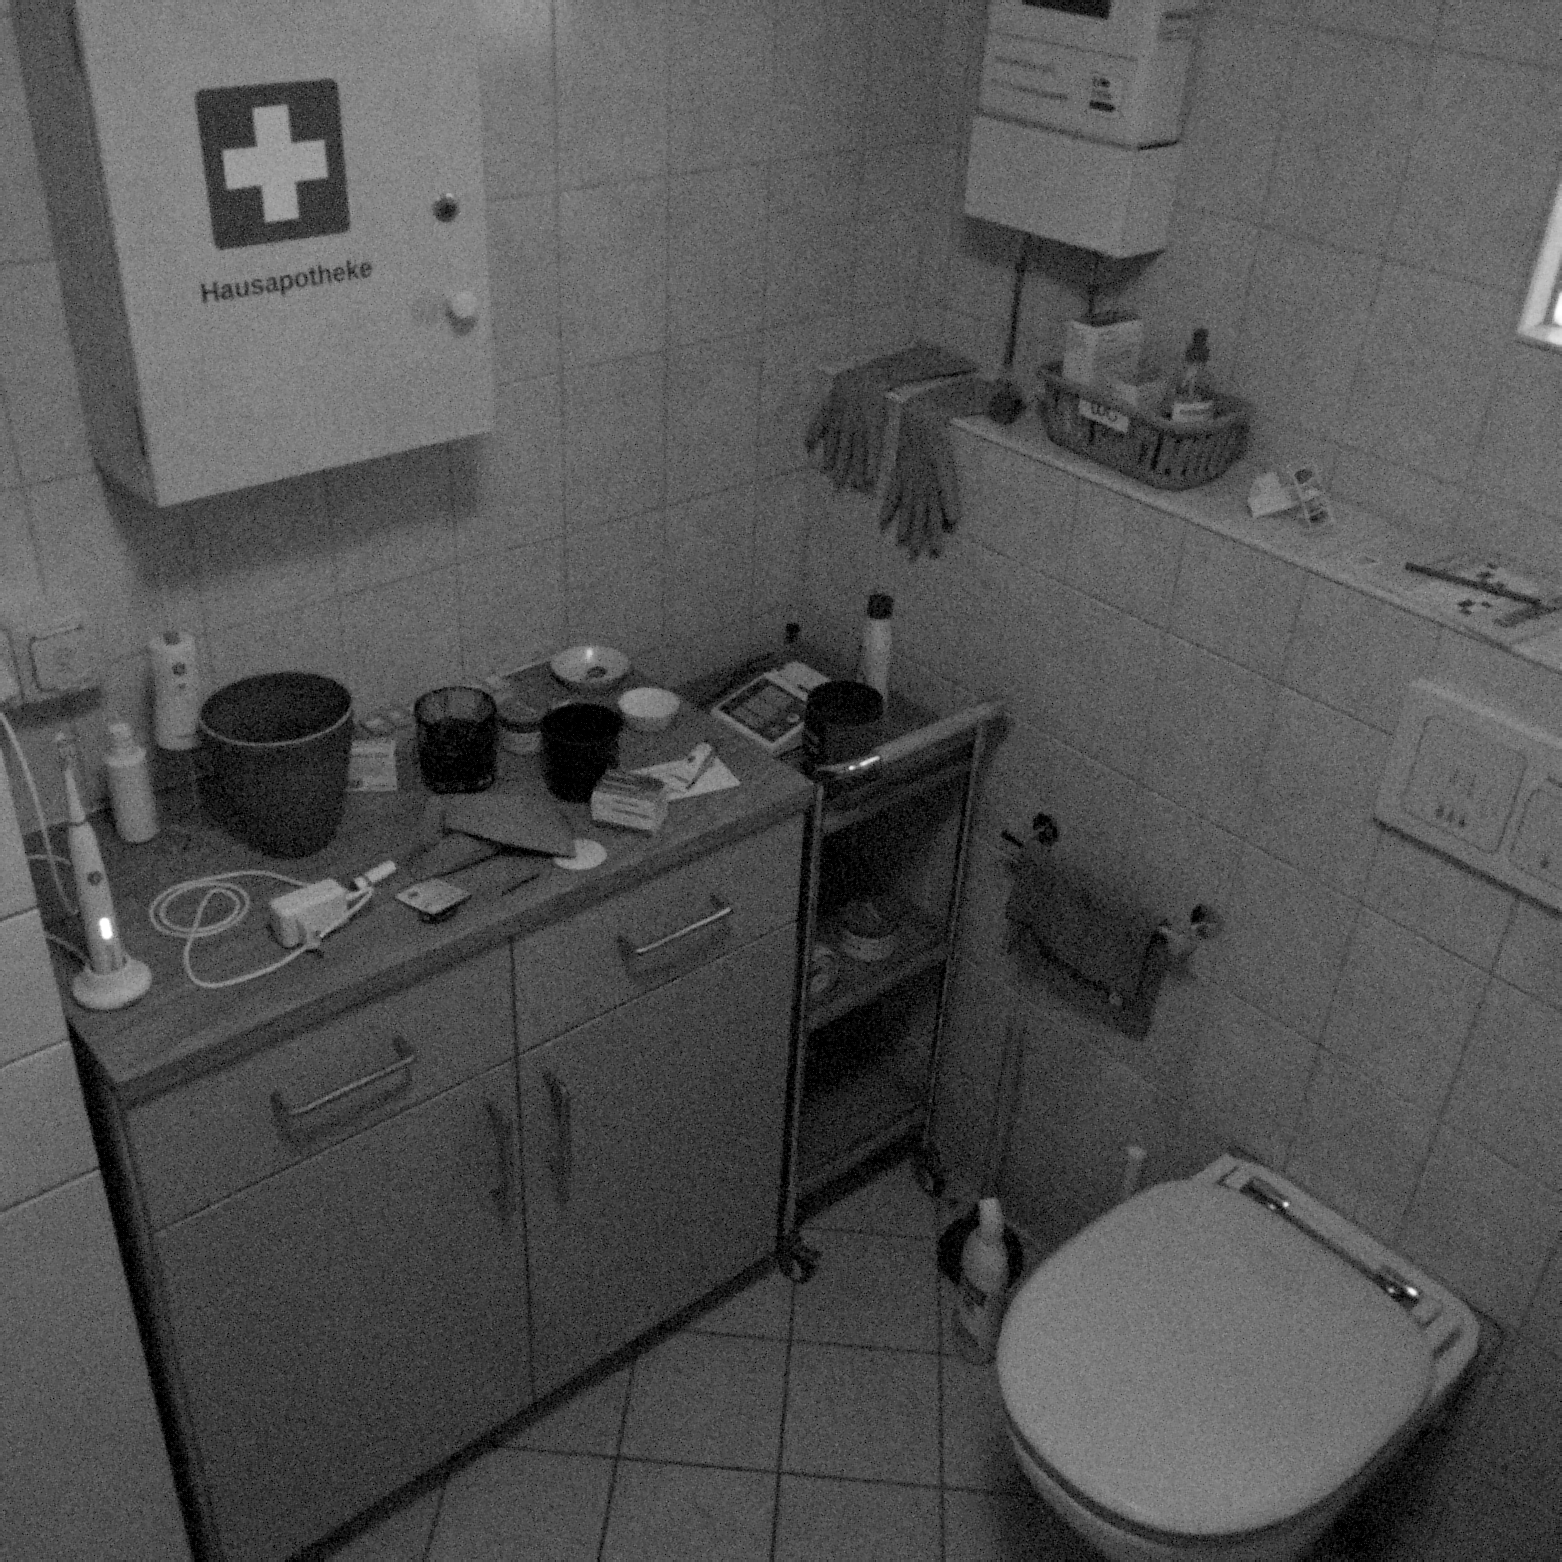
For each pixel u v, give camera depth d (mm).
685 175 1903
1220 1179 1935
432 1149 1714
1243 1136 2028
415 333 1591
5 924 1335
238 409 1506
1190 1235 1840
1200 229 1874
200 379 1470
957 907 2228
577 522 2019
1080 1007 2178
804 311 2115
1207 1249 1823
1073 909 2027
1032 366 2125
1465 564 1692
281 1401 1728
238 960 1546
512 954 1670
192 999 1496
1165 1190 1902
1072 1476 1588
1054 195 1899
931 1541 2009
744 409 2120
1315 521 1745
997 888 2227
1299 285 1803
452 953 1596
